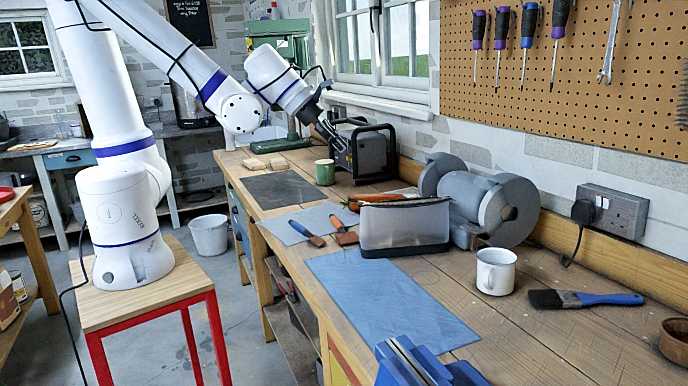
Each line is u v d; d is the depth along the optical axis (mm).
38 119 3782
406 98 1887
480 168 1397
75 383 2111
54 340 2453
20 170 3831
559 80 1037
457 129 1470
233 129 1078
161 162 1282
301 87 1219
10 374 2206
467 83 1343
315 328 1586
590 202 990
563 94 1034
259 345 2288
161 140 3678
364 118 2007
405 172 1796
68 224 3725
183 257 1232
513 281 973
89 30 1084
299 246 1284
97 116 1143
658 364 745
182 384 2054
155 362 2216
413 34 1829
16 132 3733
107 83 1127
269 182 1928
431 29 1501
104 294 1065
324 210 1551
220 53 4206
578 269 1057
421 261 1148
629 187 951
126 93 1167
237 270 3094
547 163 1145
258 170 2139
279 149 2507
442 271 1095
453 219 1254
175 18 3970
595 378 725
